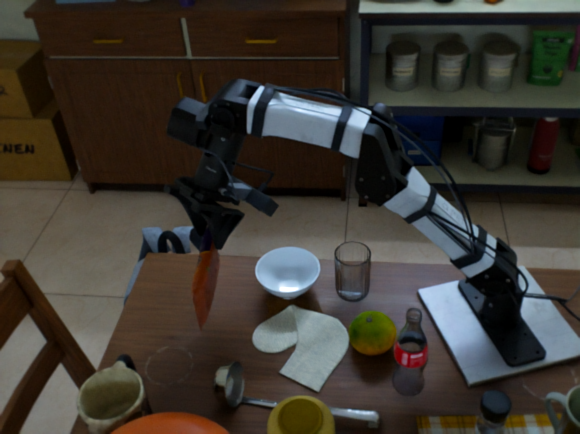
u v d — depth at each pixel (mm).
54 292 2302
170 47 2239
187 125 1022
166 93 2361
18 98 2581
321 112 946
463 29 2526
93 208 2671
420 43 2583
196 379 1069
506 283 1020
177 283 1246
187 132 1024
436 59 2284
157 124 2455
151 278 1260
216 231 1070
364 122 932
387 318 1075
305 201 2637
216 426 872
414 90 2358
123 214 2630
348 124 928
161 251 1838
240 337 1134
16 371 2038
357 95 2766
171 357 1107
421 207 984
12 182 2845
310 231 2490
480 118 2772
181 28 2200
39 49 2637
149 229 1850
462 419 985
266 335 1130
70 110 2457
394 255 2363
